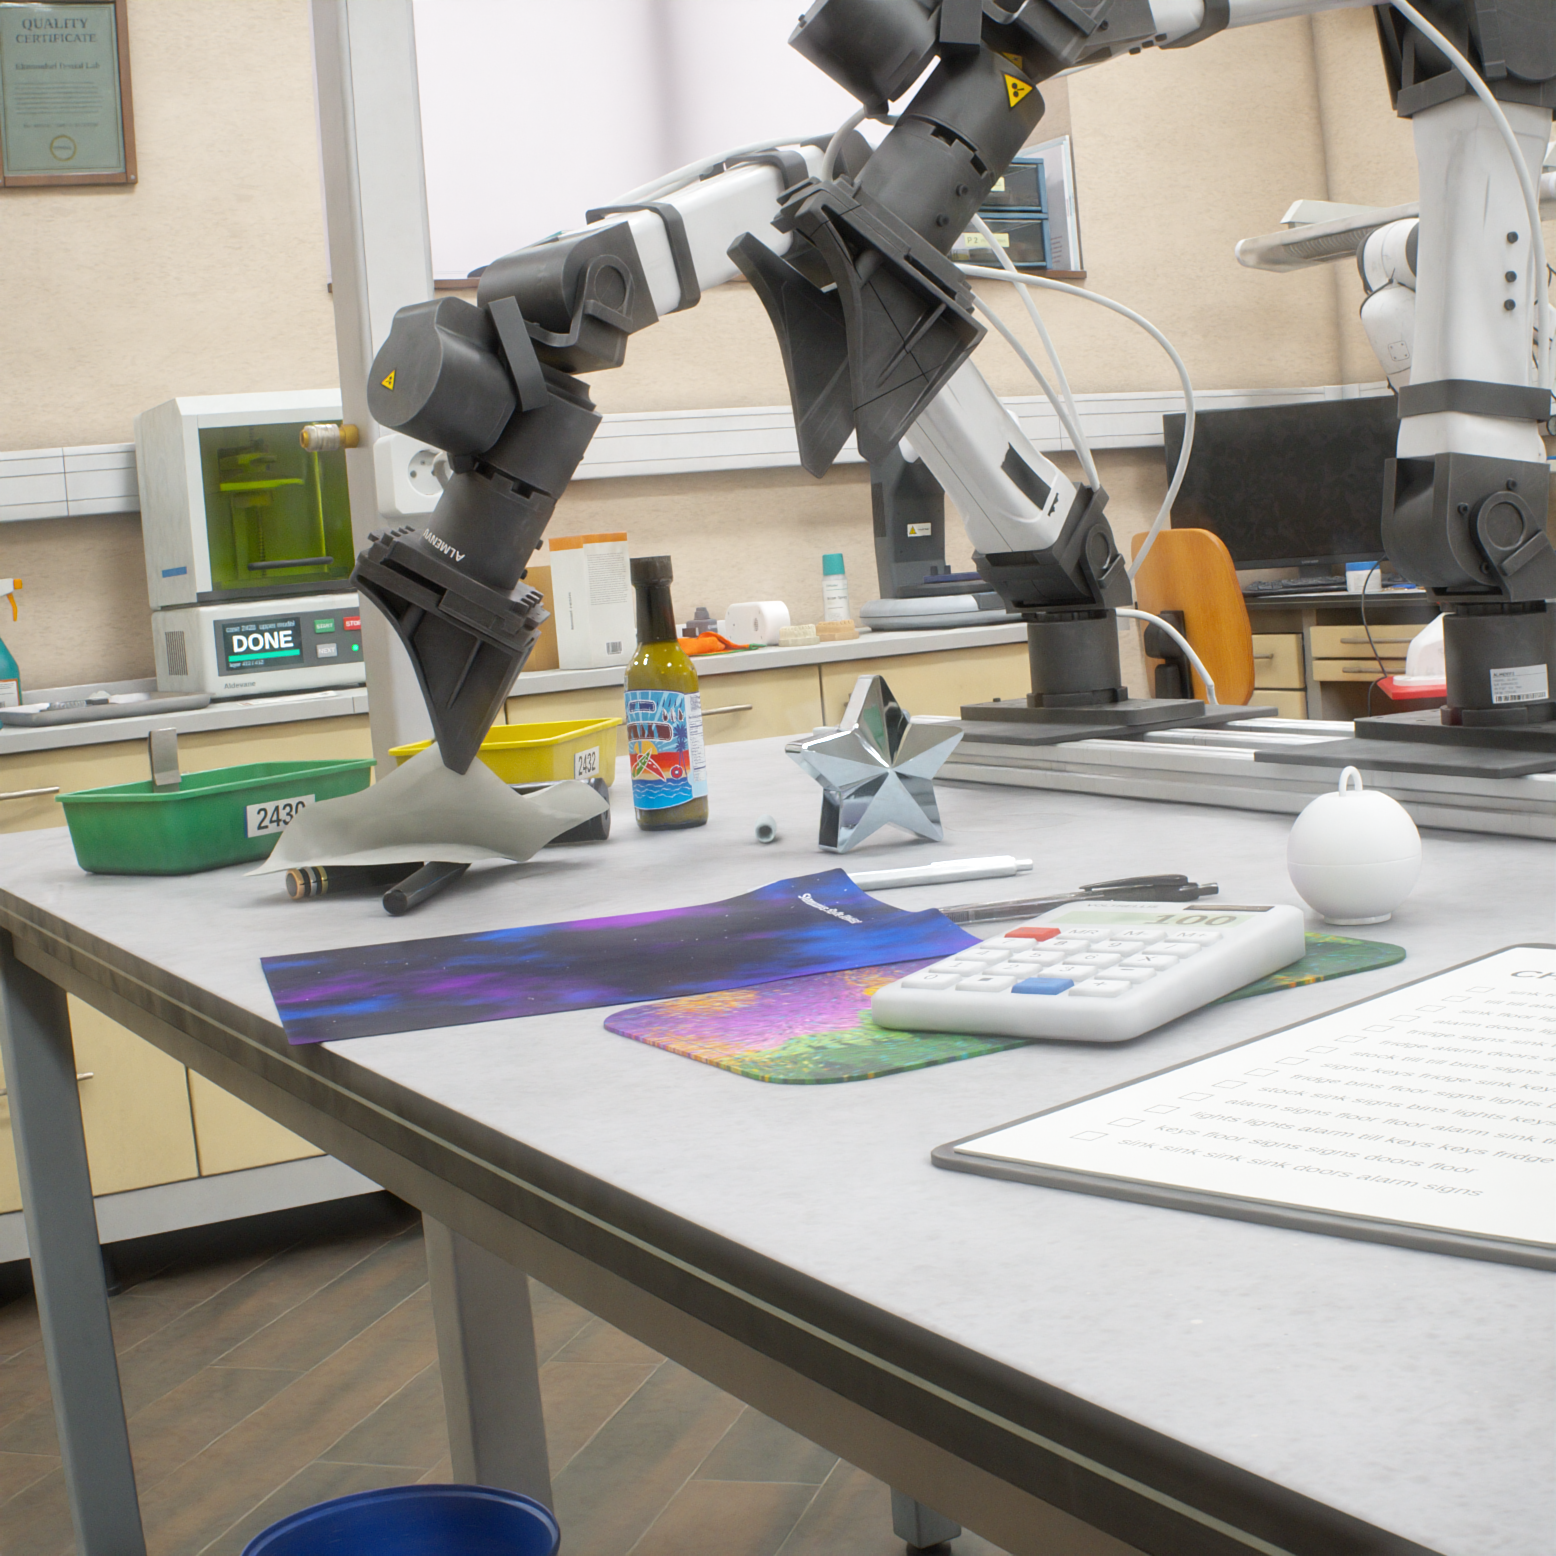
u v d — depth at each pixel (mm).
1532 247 1175
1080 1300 486
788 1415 658
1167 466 4706
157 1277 3319
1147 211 4799
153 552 3681
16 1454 2613
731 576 4359
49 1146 1742
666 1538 2279
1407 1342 440
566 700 3515
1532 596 1168
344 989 947
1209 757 1326
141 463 3683
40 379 3713
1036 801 1436
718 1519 2318
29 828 3126
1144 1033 744
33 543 3722
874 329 1049
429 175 4270
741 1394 683
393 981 952
